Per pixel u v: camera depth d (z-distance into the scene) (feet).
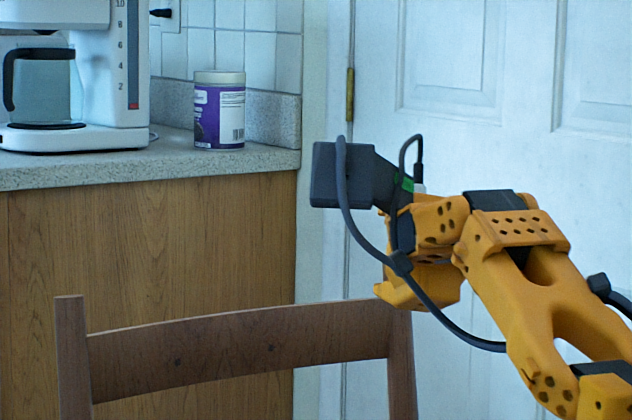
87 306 6.993
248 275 7.600
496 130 6.258
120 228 7.042
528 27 6.022
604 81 5.673
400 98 6.873
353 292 7.337
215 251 7.436
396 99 6.885
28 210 6.702
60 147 7.088
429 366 6.837
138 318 7.196
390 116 6.927
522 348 1.993
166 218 7.207
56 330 3.484
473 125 6.390
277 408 7.879
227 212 7.445
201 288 7.416
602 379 1.860
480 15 6.291
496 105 6.290
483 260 2.137
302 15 7.505
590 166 5.775
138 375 3.635
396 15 6.815
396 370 4.062
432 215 2.287
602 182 5.724
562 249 2.183
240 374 3.848
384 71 6.938
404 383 4.060
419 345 6.892
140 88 7.327
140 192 7.083
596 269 5.796
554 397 1.934
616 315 2.065
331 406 7.559
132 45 7.253
